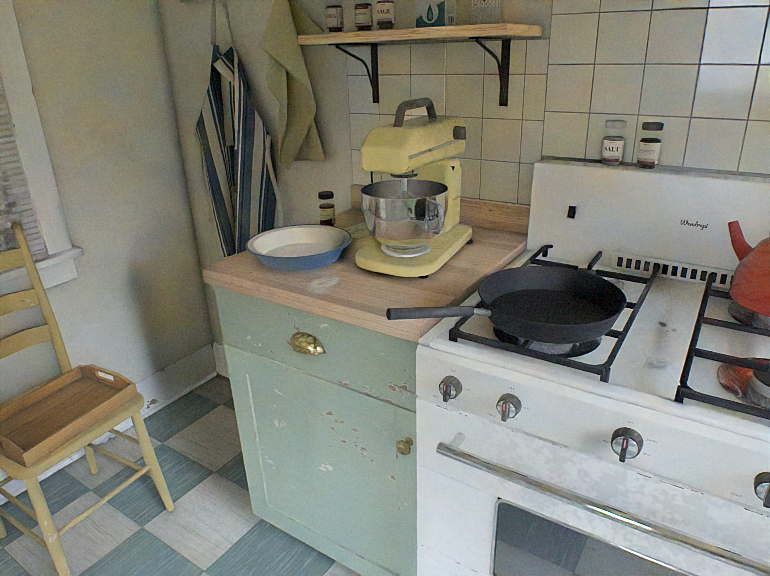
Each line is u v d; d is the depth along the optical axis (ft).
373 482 4.236
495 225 5.030
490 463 3.042
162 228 7.252
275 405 4.603
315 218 6.339
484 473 3.326
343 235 4.562
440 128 4.037
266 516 5.305
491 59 4.570
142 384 7.429
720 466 2.508
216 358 8.455
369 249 4.308
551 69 4.334
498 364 3.039
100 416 5.033
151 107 6.768
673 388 2.798
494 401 3.111
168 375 7.750
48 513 4.703
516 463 3.161
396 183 4.414
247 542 5.523
